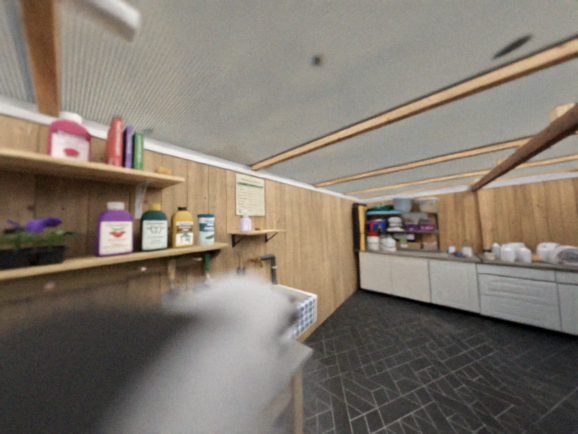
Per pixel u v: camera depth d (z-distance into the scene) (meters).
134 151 0.661
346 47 0.499
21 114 0.583
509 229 2.353
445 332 1.846
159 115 0.740
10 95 0.597
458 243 2.650
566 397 1.165
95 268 0.648
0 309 0.540
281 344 0.101
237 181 1.232
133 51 0.477
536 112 0.877
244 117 0.785
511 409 1.096
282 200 1.615
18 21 0.398
